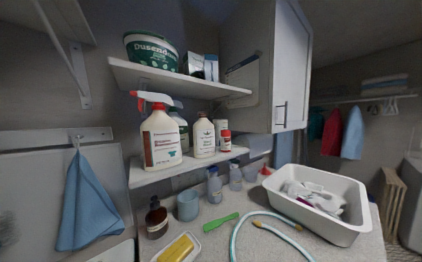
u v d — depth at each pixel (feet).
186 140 1.546
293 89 1.851
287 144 3.741
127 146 1.378
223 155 1.408
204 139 1.285
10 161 0.908
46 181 1.024
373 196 4.476
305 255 1.121
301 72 2.006
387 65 3.911
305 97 2.199
